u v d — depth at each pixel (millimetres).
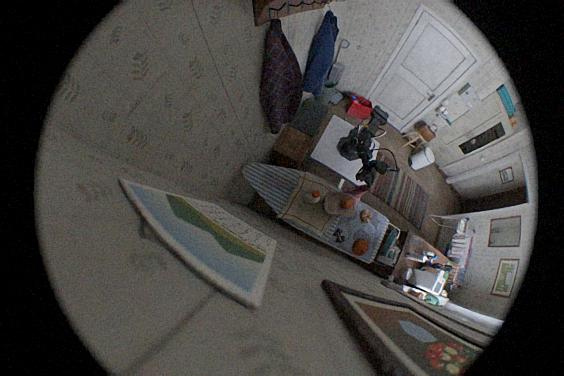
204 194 655
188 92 306
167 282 79
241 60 397
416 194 1796
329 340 98
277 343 78
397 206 1752
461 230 928
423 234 1688
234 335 69
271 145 1366
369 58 1172
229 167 833
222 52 300
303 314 141
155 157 319
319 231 854
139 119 205
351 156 1005
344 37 1051
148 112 221
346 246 839
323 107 1485
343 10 605
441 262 798
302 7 321
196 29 160
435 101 1002
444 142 1396
